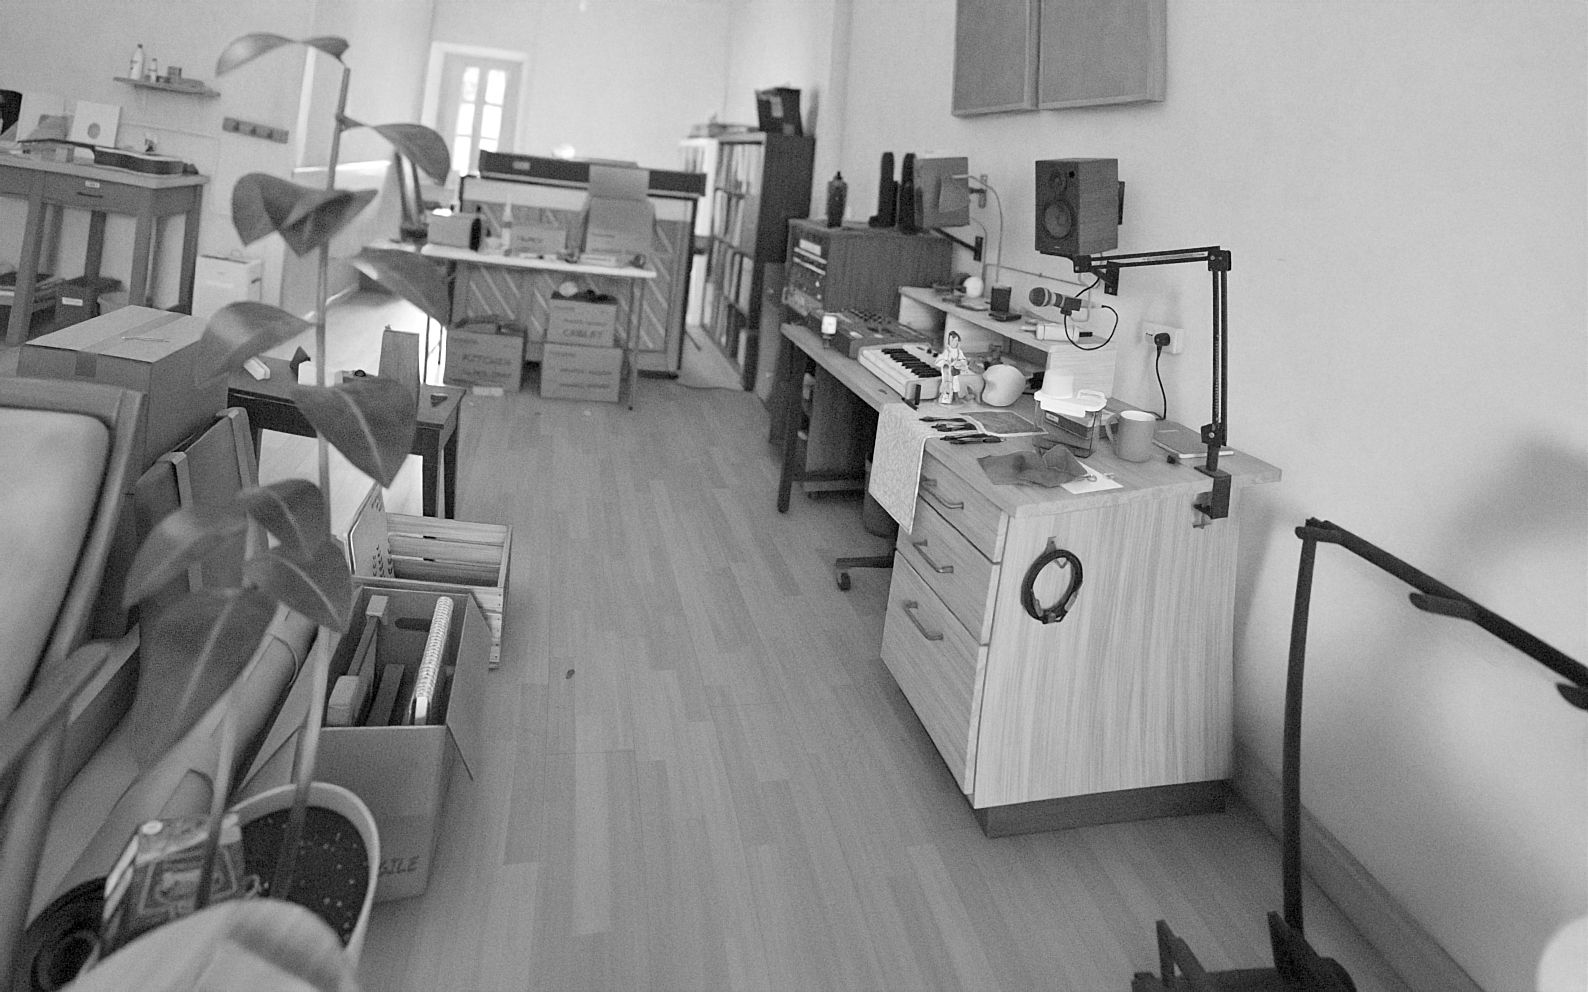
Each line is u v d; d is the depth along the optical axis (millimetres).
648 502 2599
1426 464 1106
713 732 1399
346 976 589
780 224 4551
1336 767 1186
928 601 1439
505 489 2546
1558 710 960
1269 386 1426
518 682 1492
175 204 3423
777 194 4572
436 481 1937
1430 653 1079
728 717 1450
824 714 1476
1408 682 1102
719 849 1131
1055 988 1002
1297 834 1080
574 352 3734
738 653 1697
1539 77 1028
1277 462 1366
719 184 5763
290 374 2110
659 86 7943
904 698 1539
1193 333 1683
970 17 3002
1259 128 1588
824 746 1377
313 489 758
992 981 997
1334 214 1348
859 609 1937
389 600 1418
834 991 963
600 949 980
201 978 571
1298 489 1309
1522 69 1050
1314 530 1113
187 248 3588
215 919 621
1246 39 1662
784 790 1258
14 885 739
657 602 1915
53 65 3639
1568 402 962
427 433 1955
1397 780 1111
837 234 2865
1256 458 1391
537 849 1102
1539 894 978
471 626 1367
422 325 4727
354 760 1020
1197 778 1272
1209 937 1093
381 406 854
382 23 5603
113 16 3748
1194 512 1350
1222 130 1707
